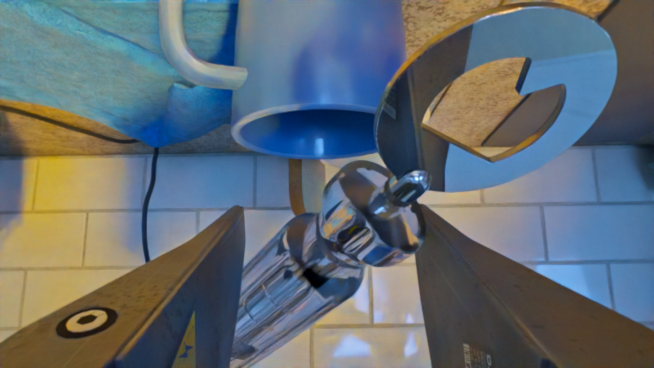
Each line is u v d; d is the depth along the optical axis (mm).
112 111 387
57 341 61
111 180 593
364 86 168
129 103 381
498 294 73
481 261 85
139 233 579
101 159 599
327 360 542
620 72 351
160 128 418
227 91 331
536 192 573
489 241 564
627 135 525
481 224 568
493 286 75
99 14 262
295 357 544
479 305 77
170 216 582
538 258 558
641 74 355
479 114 458
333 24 170
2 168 601
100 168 597
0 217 588
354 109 166
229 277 108
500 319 69
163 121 386
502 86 386
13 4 233
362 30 173
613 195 570
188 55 167
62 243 579
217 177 590
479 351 77
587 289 549
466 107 437
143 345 64
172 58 168
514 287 75
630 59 328
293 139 239
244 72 179
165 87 352
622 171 575
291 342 548
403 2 261
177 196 586
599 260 556
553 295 72
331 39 169
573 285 550
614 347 59
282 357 545
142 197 589
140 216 583
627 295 546
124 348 60
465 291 84
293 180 386
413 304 552
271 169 590
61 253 577
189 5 254
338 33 169
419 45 312
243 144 212
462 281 85
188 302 82
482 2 262
